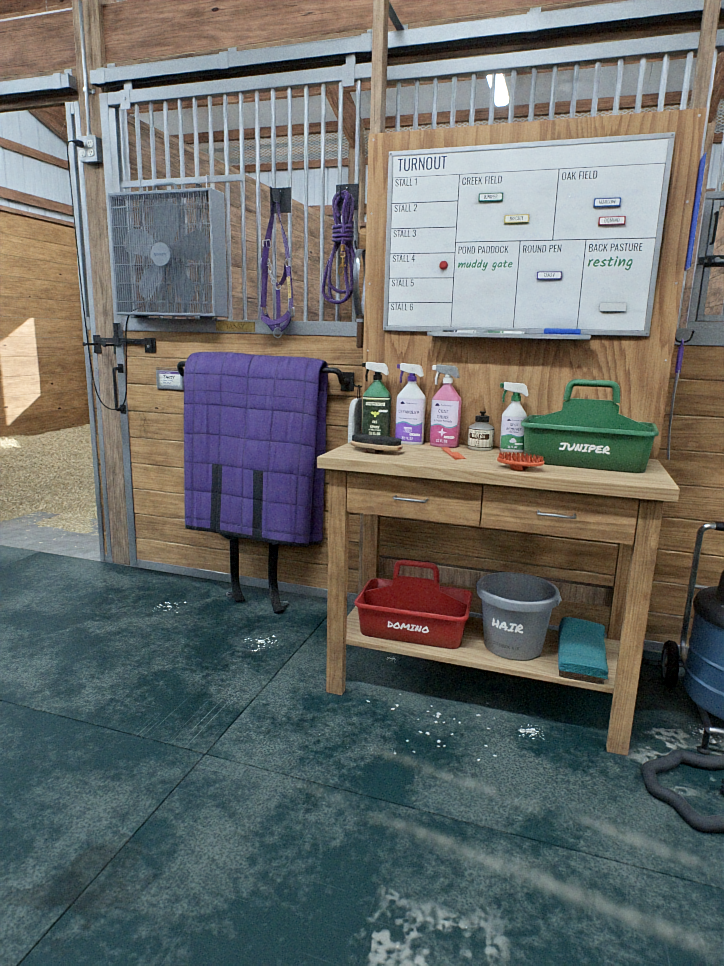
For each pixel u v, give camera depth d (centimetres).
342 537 205.3
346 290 253.3
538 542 262.6
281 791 172.0
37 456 550.5
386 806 167.5
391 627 215.4
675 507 242.6
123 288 284.3
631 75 510.0
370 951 127.9
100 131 284.9
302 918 134.7
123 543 332.1
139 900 138.0
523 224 204.8
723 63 451.8
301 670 234.3
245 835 156.6
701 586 230.0
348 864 148.8
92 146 282.4
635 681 184.7
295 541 265.3
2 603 284.6
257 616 278.1
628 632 182.3
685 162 188.1
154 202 276.3
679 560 246.3
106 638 254.8
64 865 146.4
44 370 648.9
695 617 201.7
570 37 220.1
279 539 266.1
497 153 202.8
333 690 219.3
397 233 218.3
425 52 235.9
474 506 188.9
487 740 196.2
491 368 219.1
